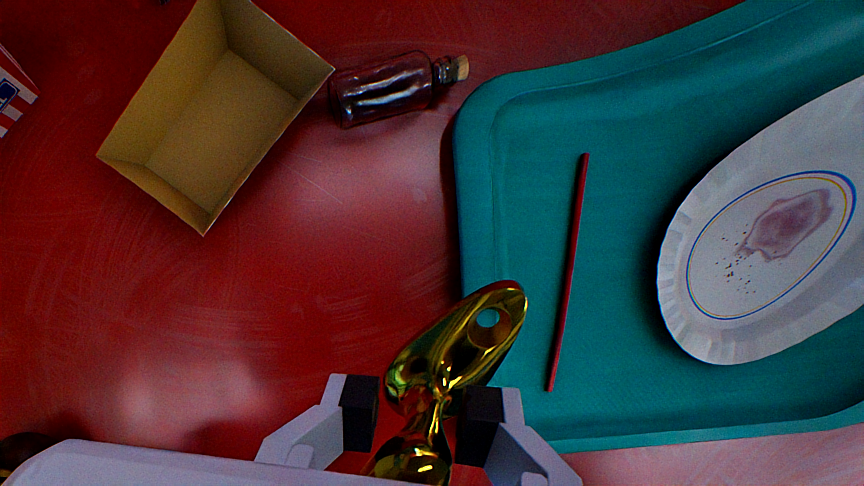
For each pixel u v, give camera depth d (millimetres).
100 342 371
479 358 117
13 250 345
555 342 313
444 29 241
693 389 310
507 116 250
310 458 99
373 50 253
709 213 257
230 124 287
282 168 297
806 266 262
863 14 218
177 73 257
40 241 340
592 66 225
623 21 228
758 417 300
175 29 261
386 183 292
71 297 358
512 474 95
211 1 229
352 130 279
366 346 345
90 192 319
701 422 310
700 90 232
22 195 325
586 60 224
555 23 232
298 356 356
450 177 283
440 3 235
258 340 354
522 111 248
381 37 248
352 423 114
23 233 338
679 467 342
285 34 228
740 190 250
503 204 280
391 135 277
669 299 275
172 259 336
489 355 116
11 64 246
